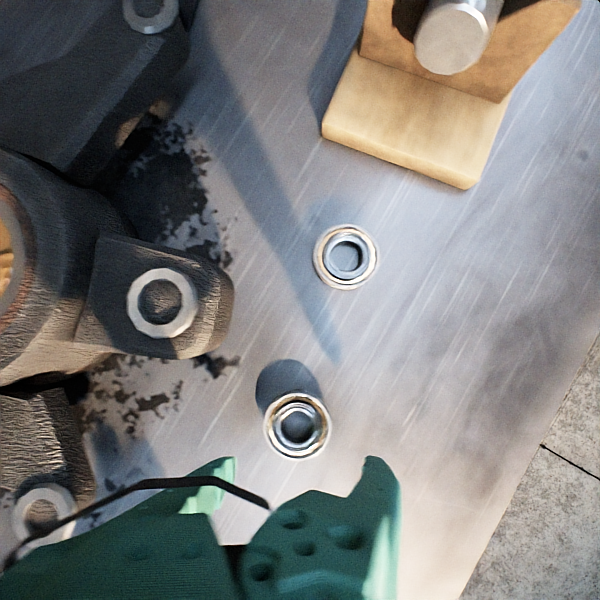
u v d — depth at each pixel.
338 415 0.139
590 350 0.995
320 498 0.060
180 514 0.055
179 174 0.151
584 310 0.138
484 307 0.140
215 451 0.140
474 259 0.142
